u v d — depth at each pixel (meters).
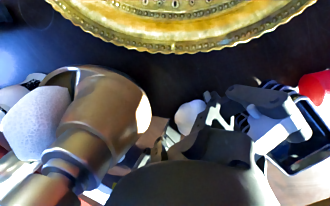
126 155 0.246
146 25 0.140
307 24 0.127
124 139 0.099
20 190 0.050
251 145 0.058
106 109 0.096
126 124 0.103
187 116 0.152
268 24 0.118
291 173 0.140
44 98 0.101
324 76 0.122
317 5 0.118
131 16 0.144
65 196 0.056
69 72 0.135
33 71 0.196
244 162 0.051
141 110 0.121
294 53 0.141
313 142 0.128
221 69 0.161
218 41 0.131
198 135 0.076
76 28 0.160
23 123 0.083
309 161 0.133
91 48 0.169
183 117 0.155
